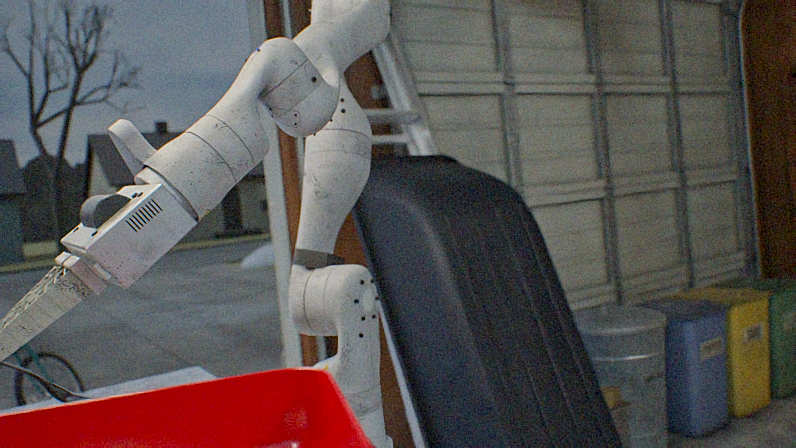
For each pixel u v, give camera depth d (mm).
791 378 3177
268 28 2422
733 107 3955
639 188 3463
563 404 1939
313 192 862
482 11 2949
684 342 2757
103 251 527
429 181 2049
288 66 654
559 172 3190
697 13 3832
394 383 2680
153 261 550
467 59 2896
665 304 2983
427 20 2783
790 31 3947
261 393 352
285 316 2555
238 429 348
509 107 2981
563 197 3155
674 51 3654
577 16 3273
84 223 597
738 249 4004
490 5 2975
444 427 1897
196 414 344
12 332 532
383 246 2025
